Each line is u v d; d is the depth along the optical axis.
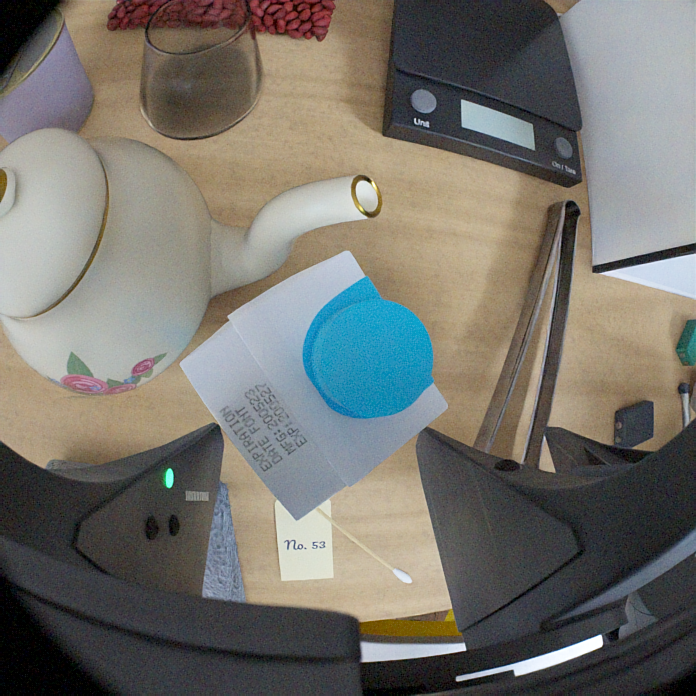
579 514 0.055
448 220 0.285
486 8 0.279
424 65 0.254
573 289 0.319
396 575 0.256
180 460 0.091
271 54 0.250
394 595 0.259
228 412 0.110
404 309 0.111
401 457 0.266
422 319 0.275
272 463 0.113
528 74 0.285
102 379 0.148
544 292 0.282
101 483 0.053
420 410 0.127
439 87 0.262
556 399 0.308
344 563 0.250
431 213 0.282
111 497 0.056
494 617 0.078
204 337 0.232
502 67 0.277
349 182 0.130
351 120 0.267
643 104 0.257
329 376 0.104
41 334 0.112
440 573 0.271
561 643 0.055
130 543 0.058
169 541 0.078
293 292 0.117
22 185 0.078
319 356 0.106
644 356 0.347
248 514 0.233
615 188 0.299
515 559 0.071
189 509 0.094
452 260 0.285
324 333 0.107
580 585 0.051
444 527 0.113
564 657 0.366
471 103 0.269
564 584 0.055
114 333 0.134
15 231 0.078
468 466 0.097
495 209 0.299
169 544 0.077
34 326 0.107
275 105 0.250
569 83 0.301
